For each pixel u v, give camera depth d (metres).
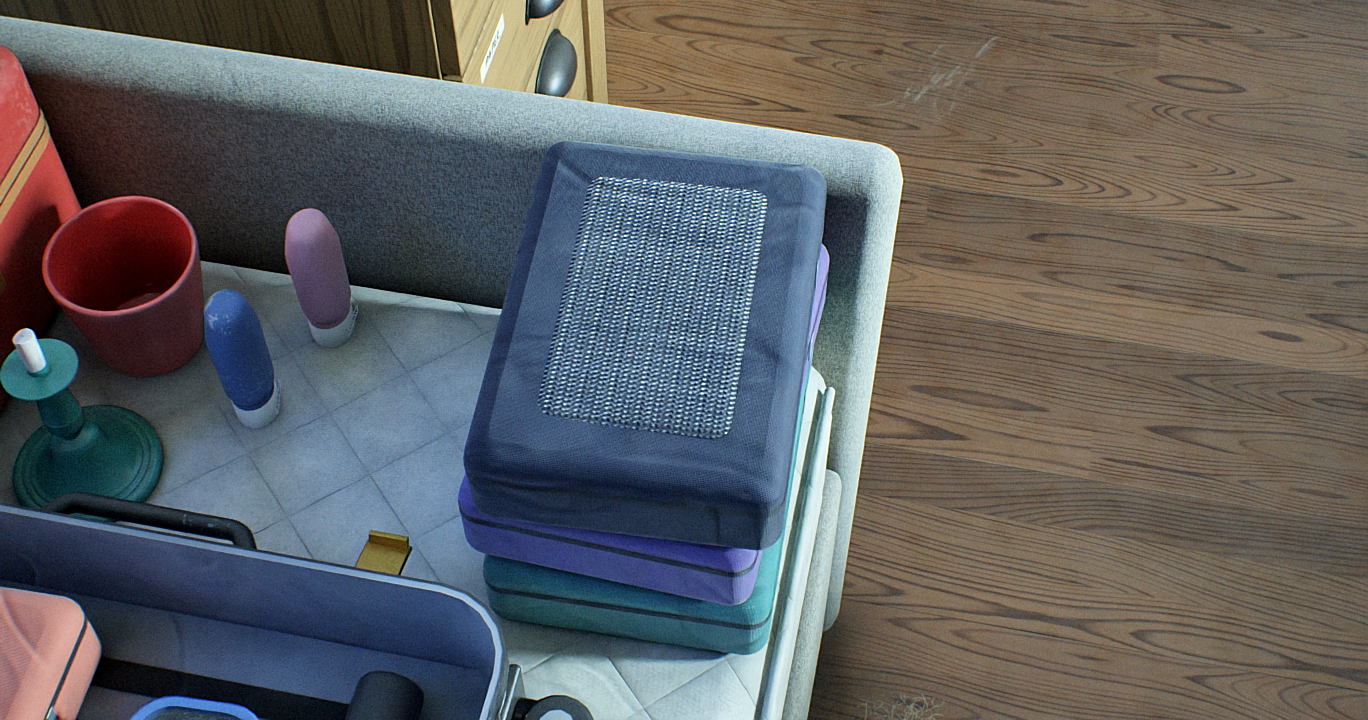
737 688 1.120
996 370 1.920
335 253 1.214
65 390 1.140
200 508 1.198
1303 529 1.797
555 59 1.662
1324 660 1.708
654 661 1.127
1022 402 1.894
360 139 1.216
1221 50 2.220
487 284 1.320
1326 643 1.719
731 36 2.240
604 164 1.109
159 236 1.261
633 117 1.183
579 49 1.857
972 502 1.819
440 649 1.099
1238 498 1.820
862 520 1.806
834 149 1.164
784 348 1.021
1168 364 1.924
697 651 1.131
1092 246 2.026
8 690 1.012
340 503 1.200
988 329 1.954
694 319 1.032
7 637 1.032
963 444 1.862
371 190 1.258
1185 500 1.819
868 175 1.155
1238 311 1.968
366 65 1.404
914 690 1.691
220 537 1.091
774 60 2.213
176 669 1.095
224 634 1.110
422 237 1.290
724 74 2.199
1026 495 1.823
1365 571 1.767
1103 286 1.990
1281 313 1.966
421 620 1.071
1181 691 1.689
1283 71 2.197
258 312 1.300
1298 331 1.950
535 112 1.187
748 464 0.972
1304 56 2.212
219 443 1.230
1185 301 1.977
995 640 1.723
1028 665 1.706
